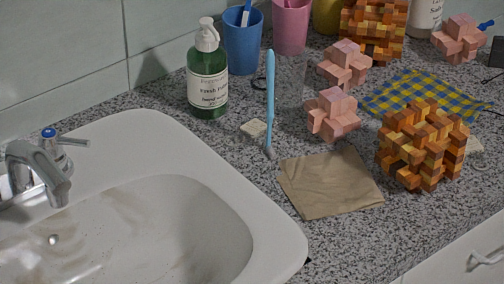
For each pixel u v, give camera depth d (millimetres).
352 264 1223
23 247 1260
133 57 1469
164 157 1352
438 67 1560
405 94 1493
